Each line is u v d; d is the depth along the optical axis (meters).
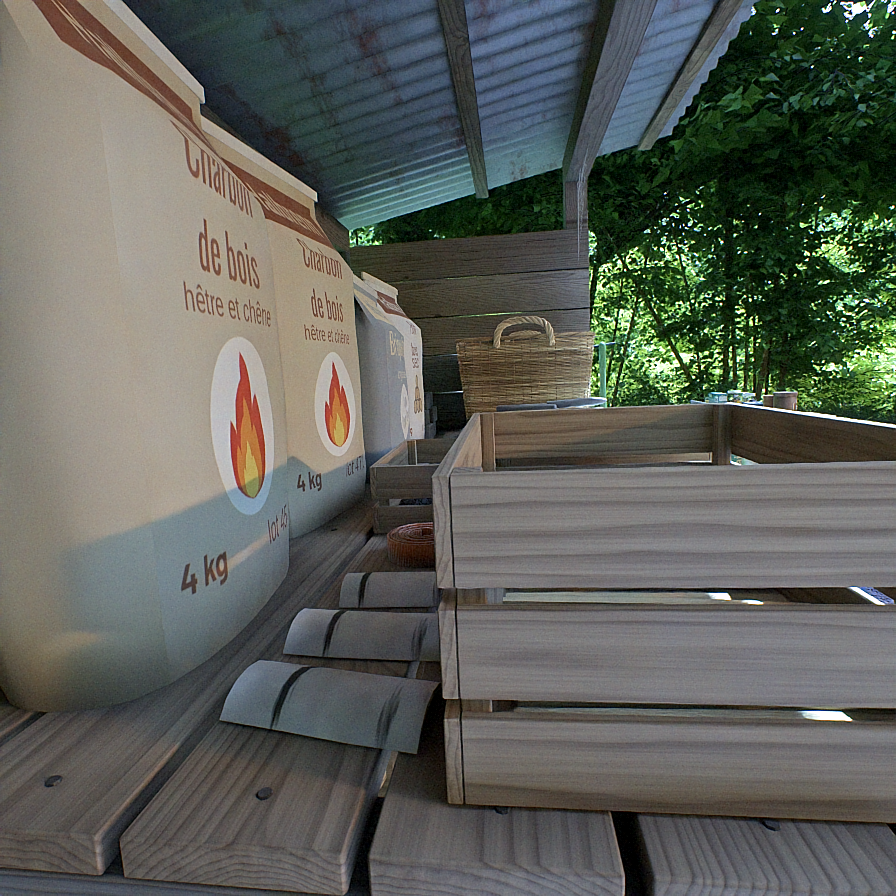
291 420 0.678
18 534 0.317
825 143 8.711
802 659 0.224
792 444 0.426
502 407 1.401
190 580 0.372
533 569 0.231
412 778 0.271
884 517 0.213
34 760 0.298
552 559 0.230
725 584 0.223
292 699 0.319
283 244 0.662
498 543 0.231
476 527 0.231
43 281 0.296
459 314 2.028
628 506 0.223
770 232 9.358
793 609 0.223
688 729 0.233
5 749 0.308
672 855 0.222
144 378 0.335
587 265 1.947
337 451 0.782
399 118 1.460
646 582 0.227
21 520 0.316
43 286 0.296
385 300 1.418
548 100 1.591
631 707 0.286
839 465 0.213
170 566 0.354
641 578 0.227
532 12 1.164
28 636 0.329
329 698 0.315
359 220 2.180
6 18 0.291
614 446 0.566
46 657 0.331
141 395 0.333
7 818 0.258
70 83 0.303
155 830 0.247
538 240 1.957
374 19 1.067
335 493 0.785
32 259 0.294
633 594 0.418
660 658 0.230
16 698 0.346
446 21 1.087
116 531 0.325
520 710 0.285
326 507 0.759
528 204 10.536
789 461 0.431
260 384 0.493
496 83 1.409
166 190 0.355
